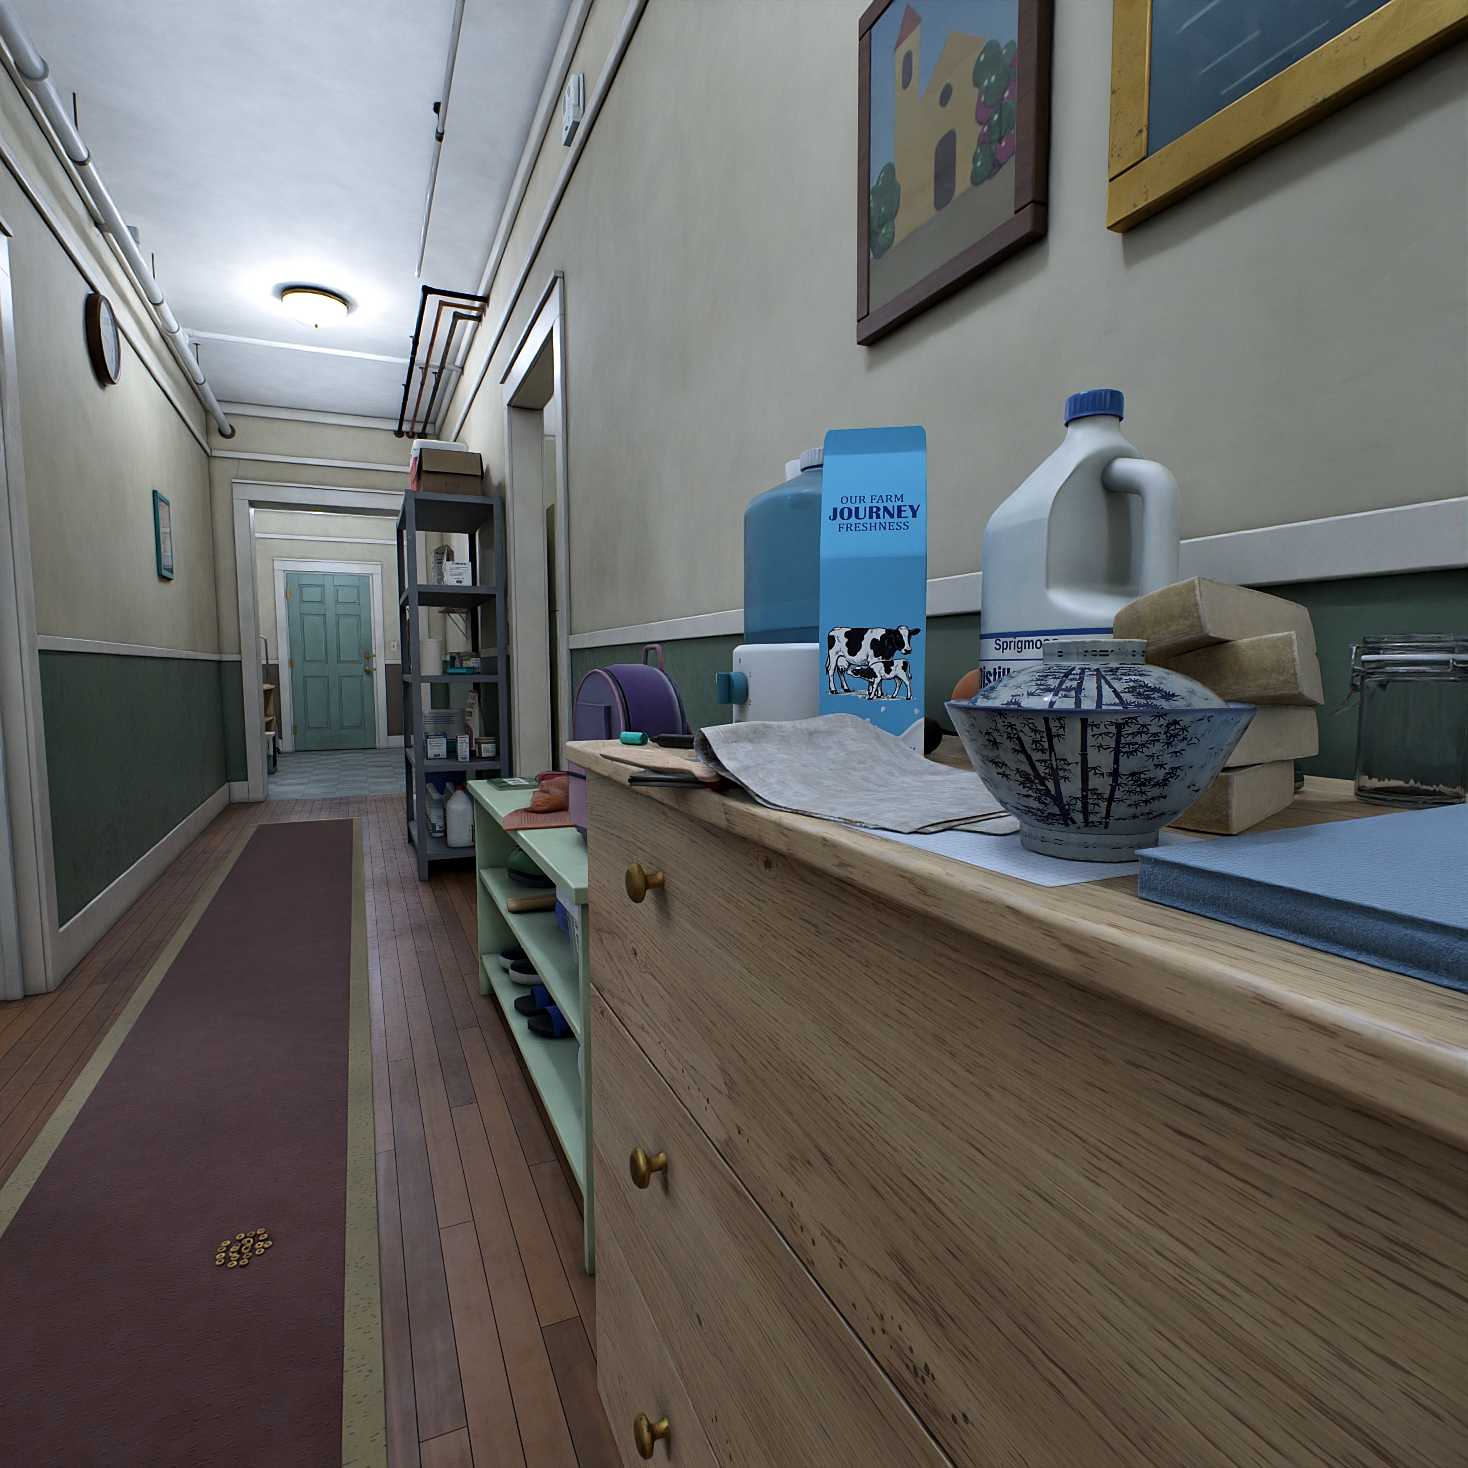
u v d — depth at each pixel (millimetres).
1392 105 558
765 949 513
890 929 390
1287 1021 204
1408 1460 200
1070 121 802
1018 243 850
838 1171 442
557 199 2624
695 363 1679
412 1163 1617
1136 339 745
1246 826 405
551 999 2057
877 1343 414
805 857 424
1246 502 660
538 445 3611
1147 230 731
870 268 1084
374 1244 1383
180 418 4865
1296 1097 221
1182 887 271
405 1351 1172
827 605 649
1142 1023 264
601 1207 918
